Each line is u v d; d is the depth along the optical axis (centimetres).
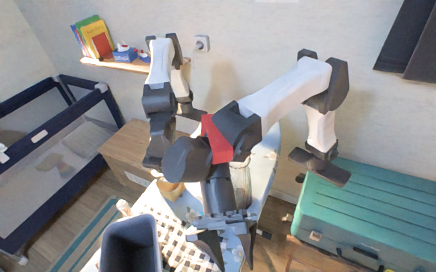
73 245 161.4
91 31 129.3
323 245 96.1
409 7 66.7
